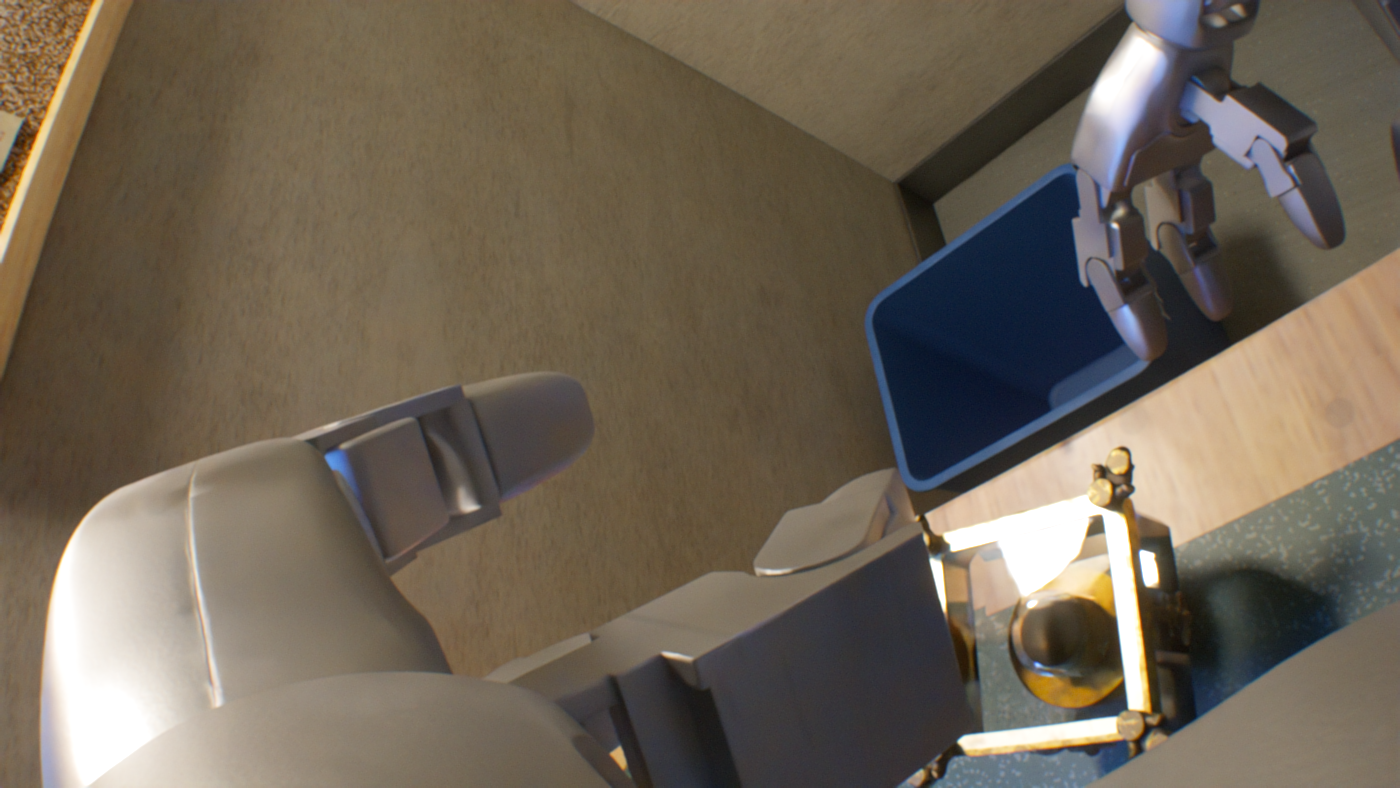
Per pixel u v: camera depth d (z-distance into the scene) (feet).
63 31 2.328
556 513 2.668
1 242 1.955
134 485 0.401
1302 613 1.132
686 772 0.330
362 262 2.667
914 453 3.531
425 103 3.146
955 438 3.736
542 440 0.649
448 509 0.638
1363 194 3.452
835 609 0.348
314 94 2.853
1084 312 3.917
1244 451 1.256
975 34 4.355
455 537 2.428
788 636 0.336
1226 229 3.893
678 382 3.254
